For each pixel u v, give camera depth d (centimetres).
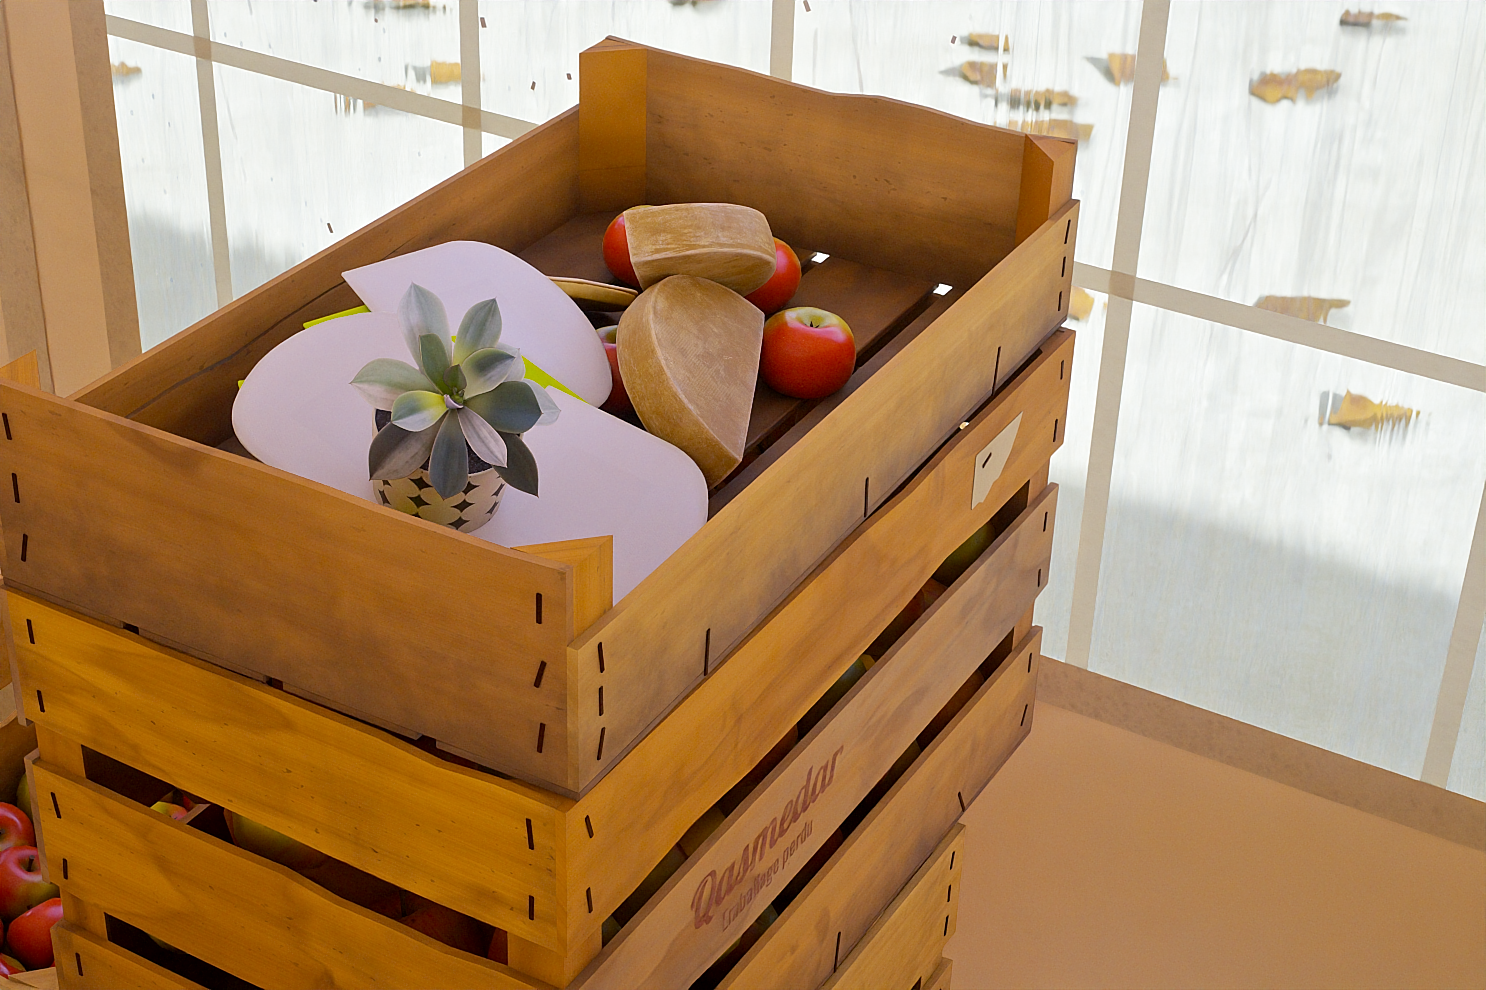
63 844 111.9
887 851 127.5
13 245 181.5
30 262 181.3
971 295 117.5
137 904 110.9
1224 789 146.1
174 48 163.8
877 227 134.4
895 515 114.8
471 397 103.3
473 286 117.4
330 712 98.3
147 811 107.7
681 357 113.7
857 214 134.7
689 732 101.0
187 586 99.6
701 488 109.9
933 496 118.6
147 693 103.5
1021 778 153.9
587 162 139.3
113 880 111.0
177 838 107.0
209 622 99.9
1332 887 145.2
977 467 122.8
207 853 106.3
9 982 123.6
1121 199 132.2
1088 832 153.1
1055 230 125.6
